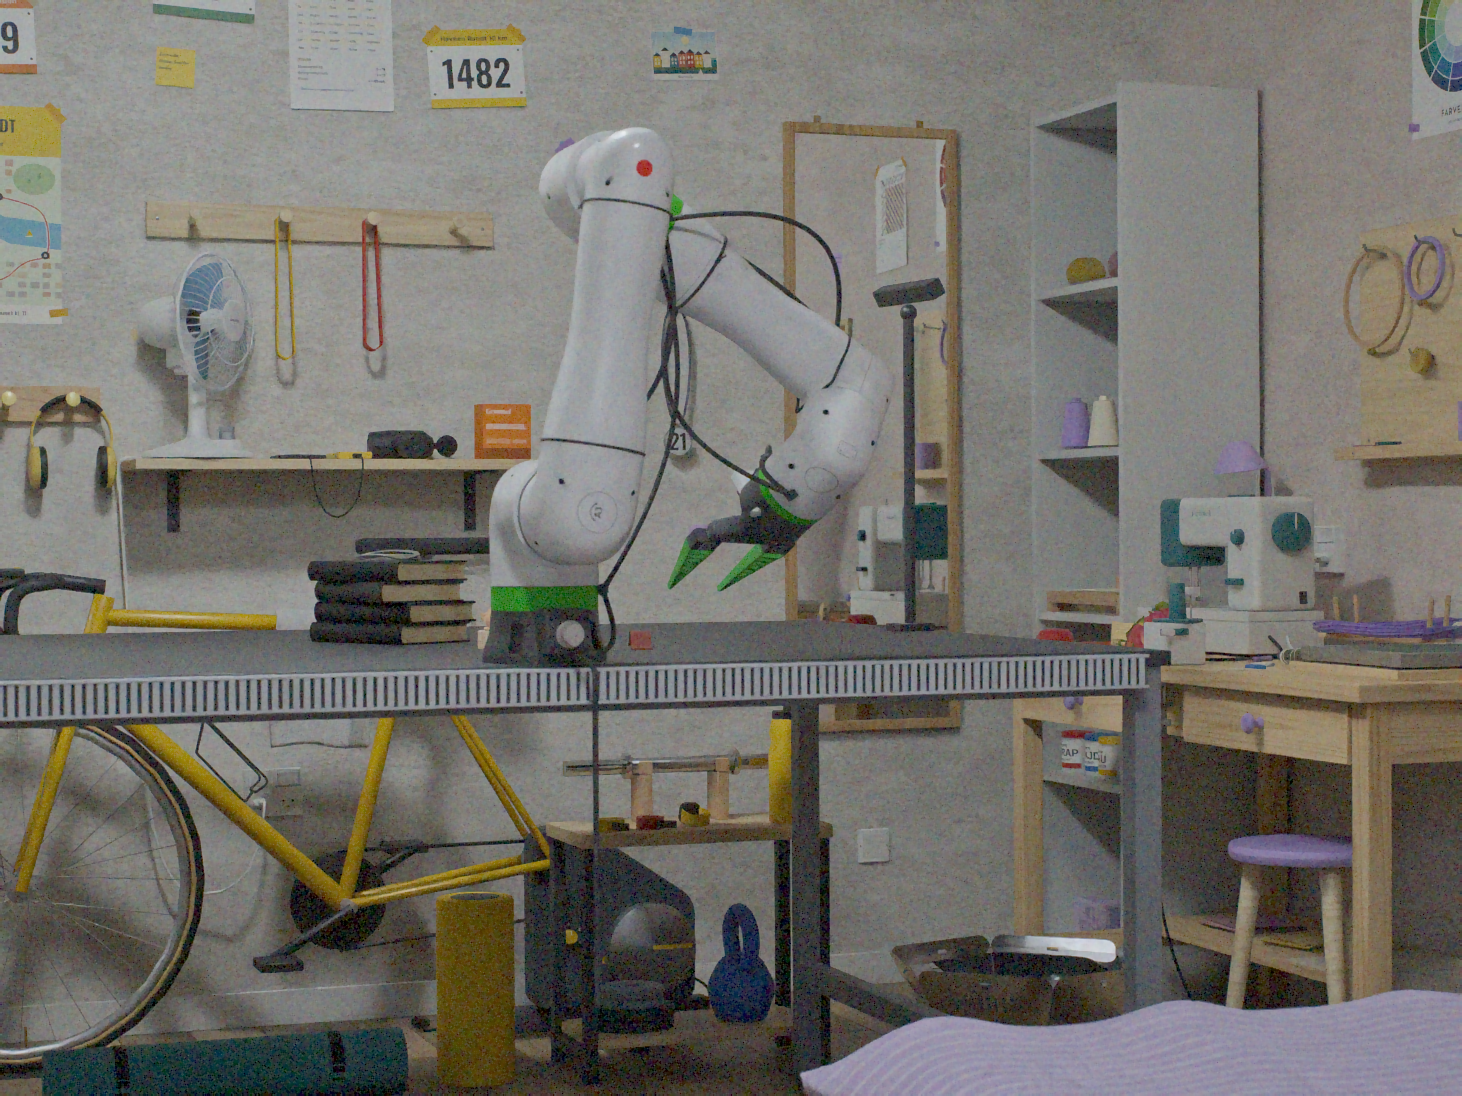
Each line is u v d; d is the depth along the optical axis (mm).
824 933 4908
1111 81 5975
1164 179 5537
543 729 5534
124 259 5240
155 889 5266
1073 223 5914
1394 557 5185
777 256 5705
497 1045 4749
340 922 4987
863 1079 2587
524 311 5516
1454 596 5001
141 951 5257
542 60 5527
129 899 5249
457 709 3243
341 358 5387
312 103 5359
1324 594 5418
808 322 3430
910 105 5809
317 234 5354
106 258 5228
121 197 5238
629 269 3153
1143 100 5519
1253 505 4997
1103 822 5945
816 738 4733
